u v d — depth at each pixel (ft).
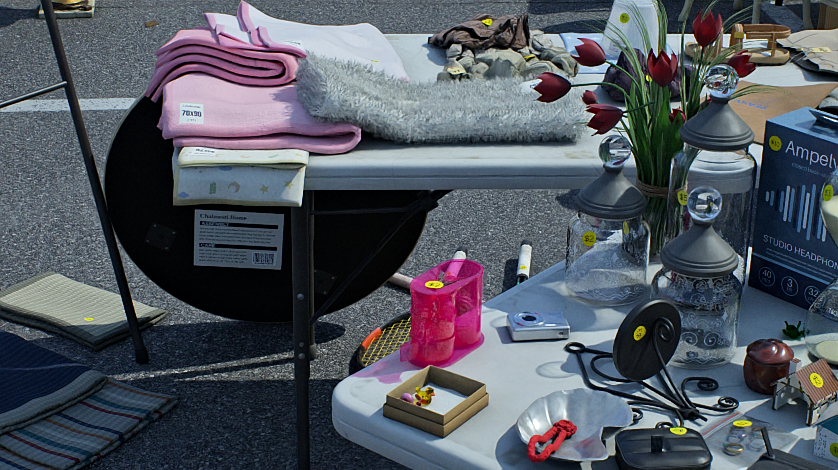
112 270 13.247
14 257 13.450
